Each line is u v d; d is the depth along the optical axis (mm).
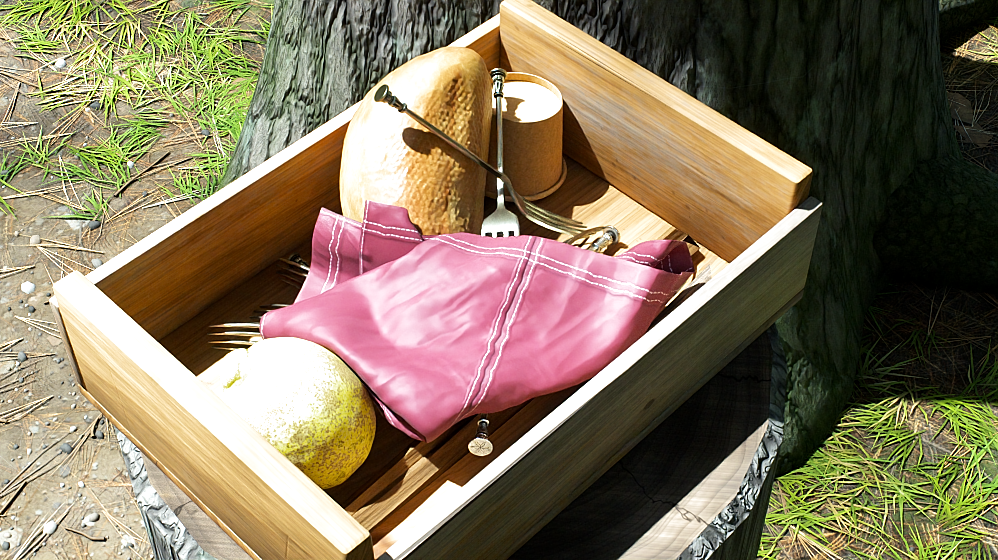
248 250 903
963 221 1525
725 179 886
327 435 767
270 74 1443
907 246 1530
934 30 1487
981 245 1529
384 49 1308
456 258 837
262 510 733
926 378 1487
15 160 1698
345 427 773
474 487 728
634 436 837
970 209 1527
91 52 1830
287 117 1421
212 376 870
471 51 894
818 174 1347
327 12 1318
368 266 861
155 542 851
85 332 790
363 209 857
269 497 713
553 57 943
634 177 951
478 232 886
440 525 714
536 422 847
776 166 852
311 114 1391
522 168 942
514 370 804
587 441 790
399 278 834
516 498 761
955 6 1823
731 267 826
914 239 1528
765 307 882
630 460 842
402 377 787
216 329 894
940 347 1515
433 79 868
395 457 819
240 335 891
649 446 848
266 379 759
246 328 894
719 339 854
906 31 1403
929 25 1452
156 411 774
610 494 826
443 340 813
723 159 877
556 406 855
